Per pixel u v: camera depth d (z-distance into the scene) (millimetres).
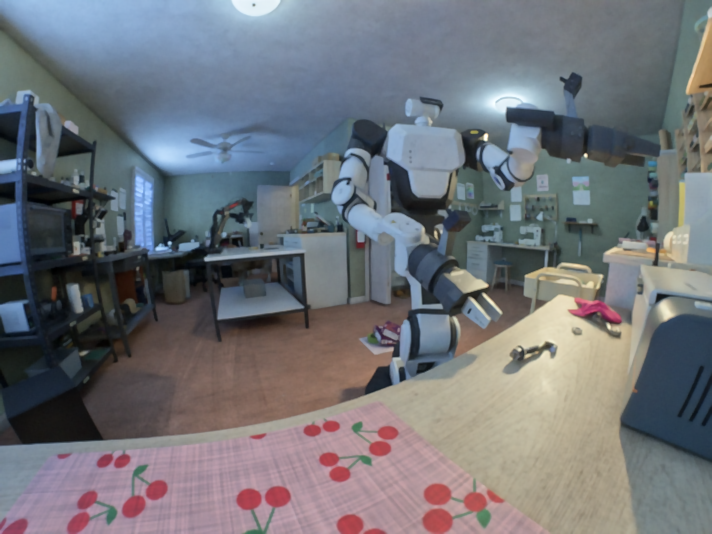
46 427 346
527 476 133
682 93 584
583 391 218
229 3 767
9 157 479
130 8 529
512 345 392
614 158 246
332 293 3091
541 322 474
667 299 143
